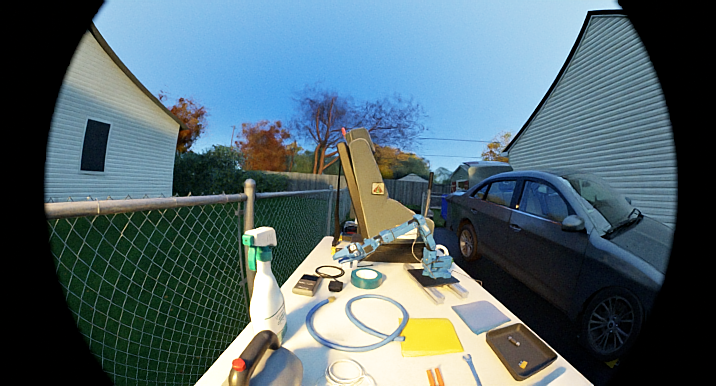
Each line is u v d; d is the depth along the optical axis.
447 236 4.690
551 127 3.416
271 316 0.293
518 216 1.623
